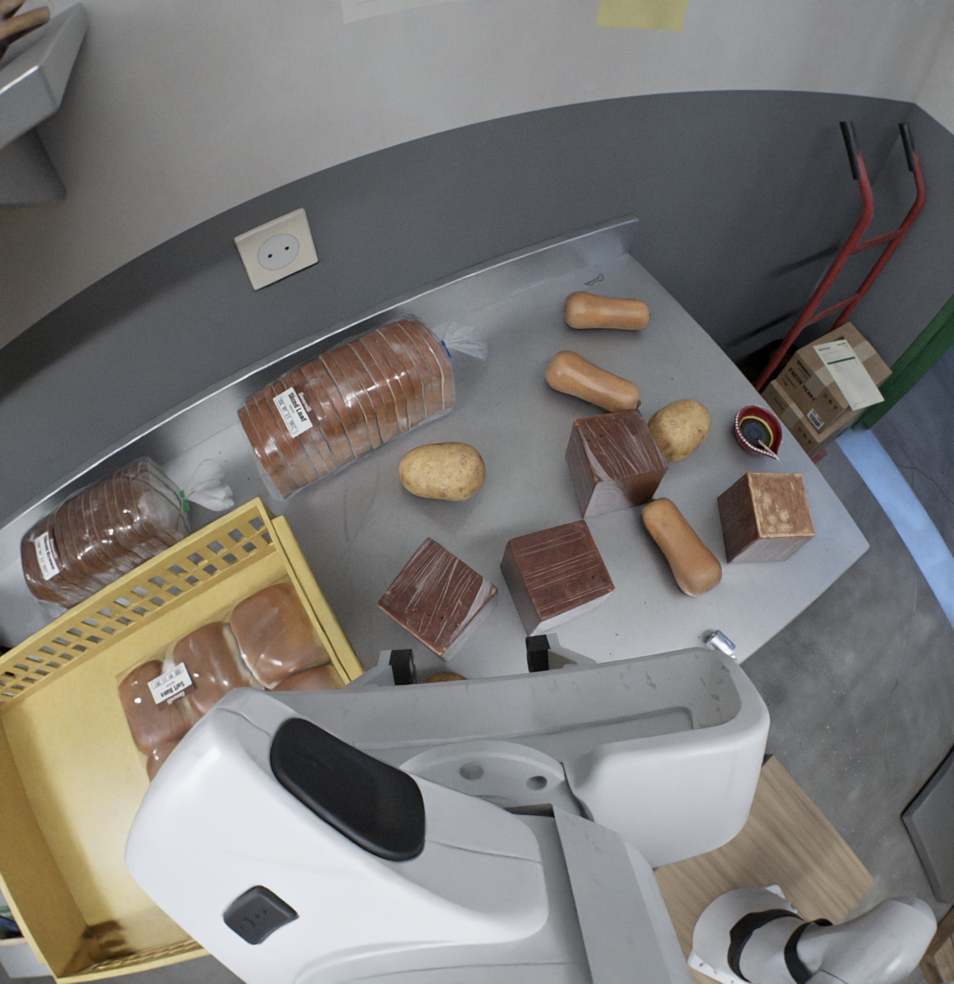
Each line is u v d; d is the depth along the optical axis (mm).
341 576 672
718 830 148
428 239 690
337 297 694
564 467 736
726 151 794
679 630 654
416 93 481
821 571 685
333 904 75
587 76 550
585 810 143
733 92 661
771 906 572
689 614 662
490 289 813
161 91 331
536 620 577
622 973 66
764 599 669
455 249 732
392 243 663
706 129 724
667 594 671
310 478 699
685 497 723
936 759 1329
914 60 678
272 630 567
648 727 169
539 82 534
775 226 1110
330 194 548
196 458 730
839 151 929
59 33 141
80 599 622
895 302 1303
